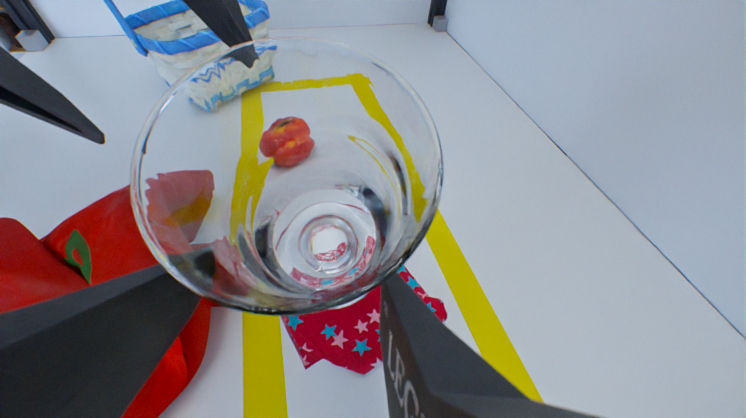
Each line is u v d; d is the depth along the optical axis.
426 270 0.335
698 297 0.336
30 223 0.341
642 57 0.354
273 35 0.680
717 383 0.281
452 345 0.061
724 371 0.288
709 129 0.308
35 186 0.374
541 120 0.515
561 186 0.433
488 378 0.053
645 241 0.380
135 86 0.521
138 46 0.403
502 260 0.350
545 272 0.343
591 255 0.362
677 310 0.324
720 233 0.314
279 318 0.293
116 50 0.594
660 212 0.364
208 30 0.403
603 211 0.408
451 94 0.571
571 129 0.462
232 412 0.244
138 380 0.077
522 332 0.299
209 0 0.142
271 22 0.690
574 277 0.342
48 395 0.057
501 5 0.559
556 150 0.484
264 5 0.455
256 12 0.439
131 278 0.077
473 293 0.322
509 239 0.369
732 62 0.284
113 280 0.075
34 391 0.055
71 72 0.536
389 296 0.081
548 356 0.287
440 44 0.707
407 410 0.061
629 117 0.379
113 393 0.071
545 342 0.295
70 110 0.100
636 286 0.339
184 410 0.243
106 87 0.514
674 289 0.340
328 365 0.270
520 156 0.469
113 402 0.071
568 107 0.460
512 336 0.296
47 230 0.337
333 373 0.266
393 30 0.740
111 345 0.069
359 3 0.708
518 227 0.381
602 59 0.399
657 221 0.369
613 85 0.391
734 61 0.283
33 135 0.430
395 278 0.091
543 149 0.484
